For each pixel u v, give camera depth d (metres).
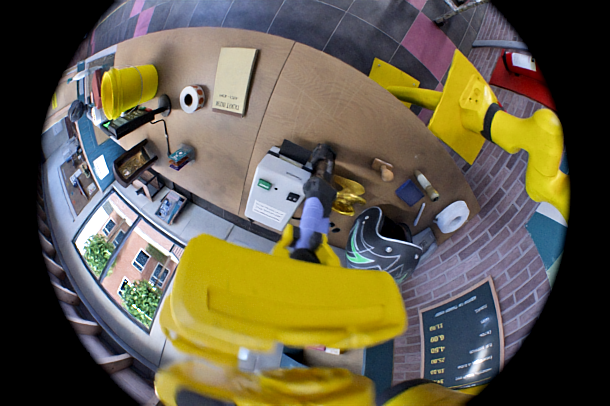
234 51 0.238
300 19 0.652
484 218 0.385
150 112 0.267
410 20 0.443
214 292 0.070
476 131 0.244
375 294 0.106
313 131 0.375
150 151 0.479
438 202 0.445
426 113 0.952
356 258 0.409
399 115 0.304
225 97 0.320
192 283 0.065
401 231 0.482
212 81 0.300
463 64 0.165
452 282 0.430
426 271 0.631
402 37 0.588
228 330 0.053
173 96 0.320
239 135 0.405
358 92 0.292
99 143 0.775
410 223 0.537
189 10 0.425
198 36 0.200
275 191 0.357
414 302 0.585
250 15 0.614
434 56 0.588
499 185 0.319
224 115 0.367
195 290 0.063
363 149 0.384
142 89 0.220
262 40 0.230
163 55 0.213
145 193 1.658
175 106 0.344
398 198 0.467
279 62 0.268
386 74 0.842
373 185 0.451
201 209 2.281
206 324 0.050
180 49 0.216
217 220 2.308
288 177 0.335
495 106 0.129
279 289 0.088
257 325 0.063
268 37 0.225
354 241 0.447
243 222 2.326
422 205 0.460
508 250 0.185
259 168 0.322
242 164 0.470
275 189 0.351
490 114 0.153
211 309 0.060
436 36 0.443
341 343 0.077
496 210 0.318
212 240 0.095
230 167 0.484
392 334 0.067
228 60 0.253
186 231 1.891
